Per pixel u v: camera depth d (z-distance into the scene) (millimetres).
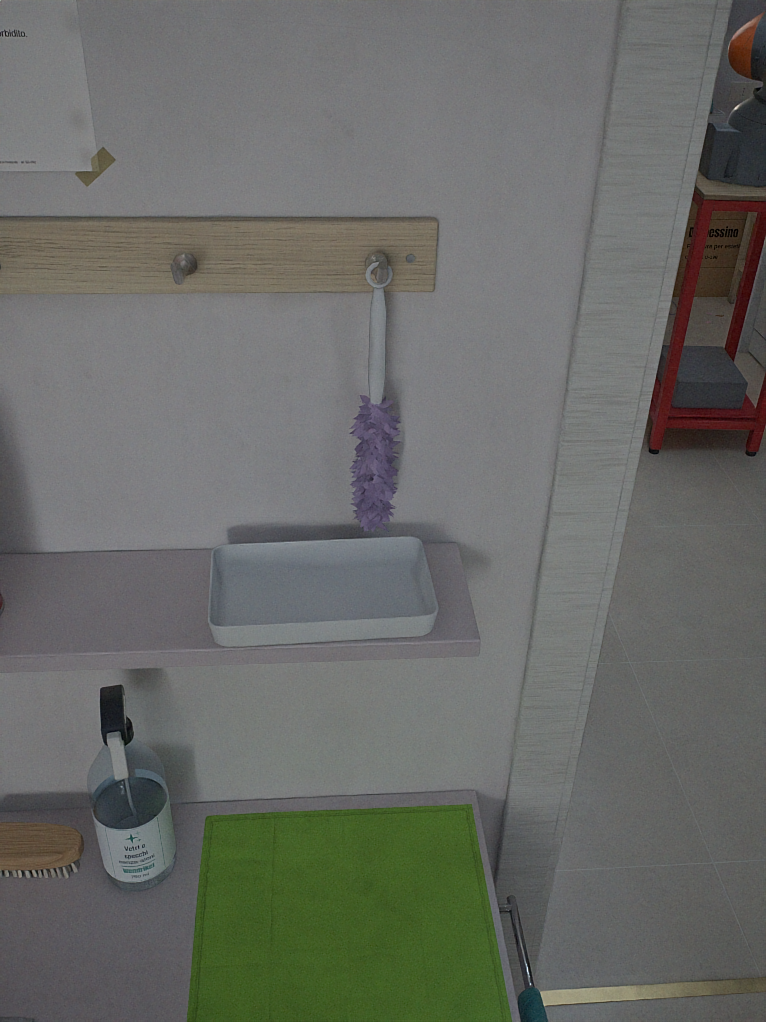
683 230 806
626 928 1868
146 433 883
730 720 2330
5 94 714
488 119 752
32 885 1071
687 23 713
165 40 703
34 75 709
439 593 910
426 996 976
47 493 911
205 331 832
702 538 2958
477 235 803
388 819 1155
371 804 1174
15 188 754
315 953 1012
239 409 877
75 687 1052
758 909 1909
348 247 784
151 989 976
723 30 721
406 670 1075
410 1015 960
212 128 740
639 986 1770
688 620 2635
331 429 896
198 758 1129
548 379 884
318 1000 970
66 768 1121
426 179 774
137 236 766
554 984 1772
